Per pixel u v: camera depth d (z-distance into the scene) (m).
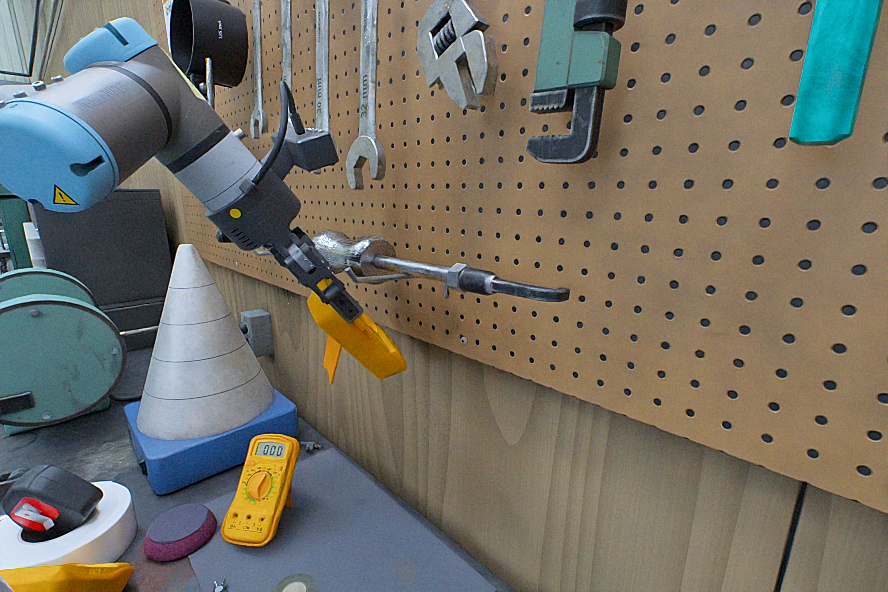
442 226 0.511
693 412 0.342
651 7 0.314
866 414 0.268
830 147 0.259
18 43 4.891
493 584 0.545
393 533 0.622
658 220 0.336
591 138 0.313
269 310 1.021
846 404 0.274
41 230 1.245
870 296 0.258
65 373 0.807
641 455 0.408
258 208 0.378
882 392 0.261
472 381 0.558
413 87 0.506
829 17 0.206
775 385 0.300
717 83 0.293
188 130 0.338
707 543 0.378
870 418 0.267
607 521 0.448
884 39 0.236
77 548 0.534
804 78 0.216
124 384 1.100
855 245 0.258
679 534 0.395
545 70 0.325
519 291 0.359
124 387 1.083
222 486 0.723
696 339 0.331
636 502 0.420
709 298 0.320
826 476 0.288
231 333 0.788
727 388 0.322
